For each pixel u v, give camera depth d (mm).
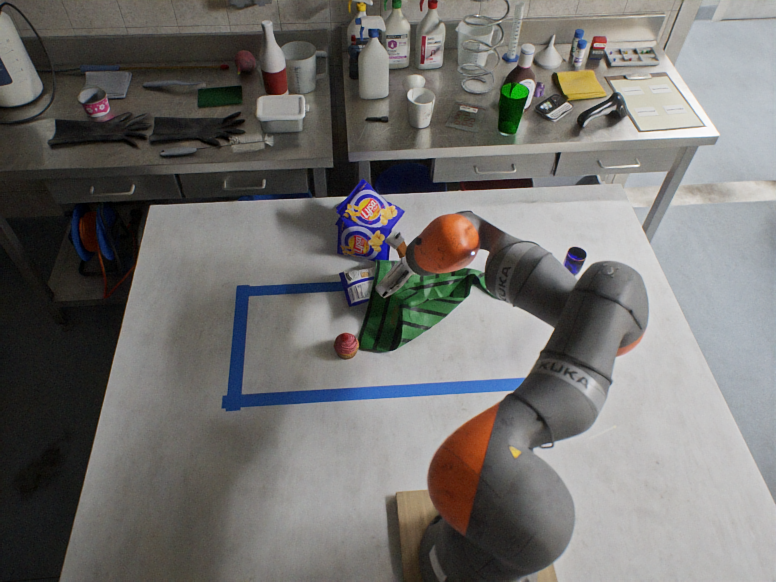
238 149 1976
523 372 1591
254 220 1930
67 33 2202
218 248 1853
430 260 1401
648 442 1473
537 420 1014
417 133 2006
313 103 2138
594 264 1143
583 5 2271
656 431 1492
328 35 2281
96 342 2549
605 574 1287
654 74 2229
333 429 1485
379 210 1793
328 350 1627
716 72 3862
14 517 2102
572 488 1401
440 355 1621
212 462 1430
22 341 2549
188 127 2039
